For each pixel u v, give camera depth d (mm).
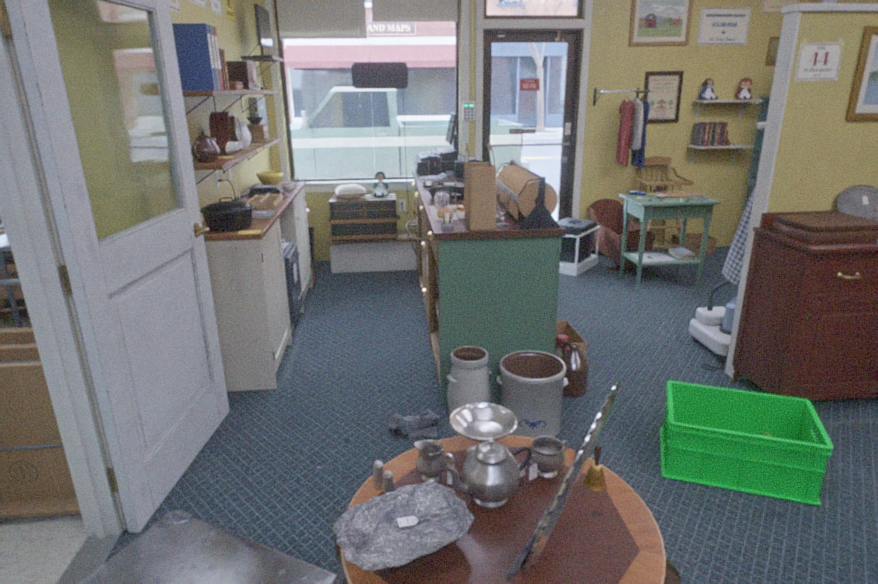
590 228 5287
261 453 2685
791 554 2073
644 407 3034
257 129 4123
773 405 2610
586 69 5351
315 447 2725
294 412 3024
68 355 1950
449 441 1721
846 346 2804
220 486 2464
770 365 2938
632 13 5223
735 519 2243
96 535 2176
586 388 3164
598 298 4609
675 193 4791
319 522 2252
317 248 5670
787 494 2349
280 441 2775
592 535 1354
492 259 2824
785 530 2185
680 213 4520
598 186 5737
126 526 2221
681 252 4803
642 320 4165
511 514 1423
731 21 5346
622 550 1309
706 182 5831
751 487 2388
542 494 1492
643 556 1292
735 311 3265
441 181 4237
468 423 1669
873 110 2870
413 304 4525
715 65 5464
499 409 1690
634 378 3337
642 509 1435
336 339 3905
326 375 3413
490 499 1407
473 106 5336
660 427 2854
